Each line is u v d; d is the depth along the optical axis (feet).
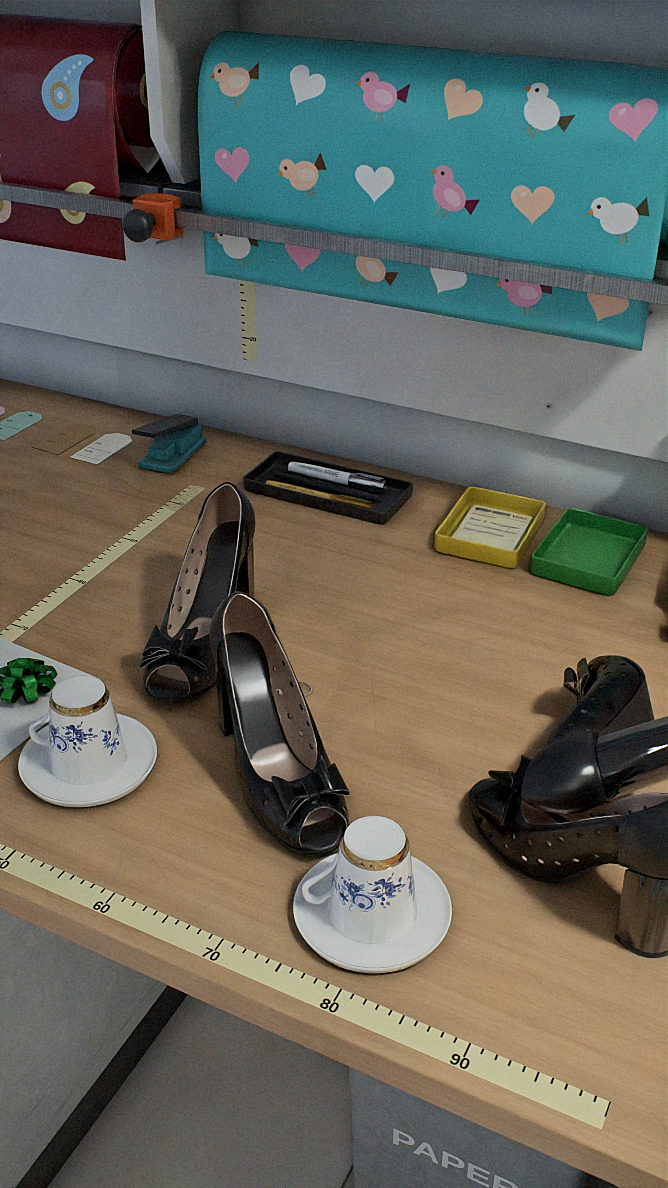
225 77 3.865
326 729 3.547
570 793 2.933
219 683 3.413
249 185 3.992
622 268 3.547
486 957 2.832
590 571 4.292
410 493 4.746
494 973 2.792
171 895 2.991
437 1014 2.694
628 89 3.361
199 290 4.915
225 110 3.900
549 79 3.453
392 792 3.317
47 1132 5.205
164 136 4.006
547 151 3.483
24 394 5.627
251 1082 5.800
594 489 4.607
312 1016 2.688
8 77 4.233
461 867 3.078
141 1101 5.708
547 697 3.683
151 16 3.801
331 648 3.897
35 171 4.373
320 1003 2.717
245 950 2.844
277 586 4.213
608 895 2.999
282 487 4.776
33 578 4.249
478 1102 2.527
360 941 2.841
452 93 3.559
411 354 4.605
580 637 3.958
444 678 3.763
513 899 2.986
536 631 3.986
